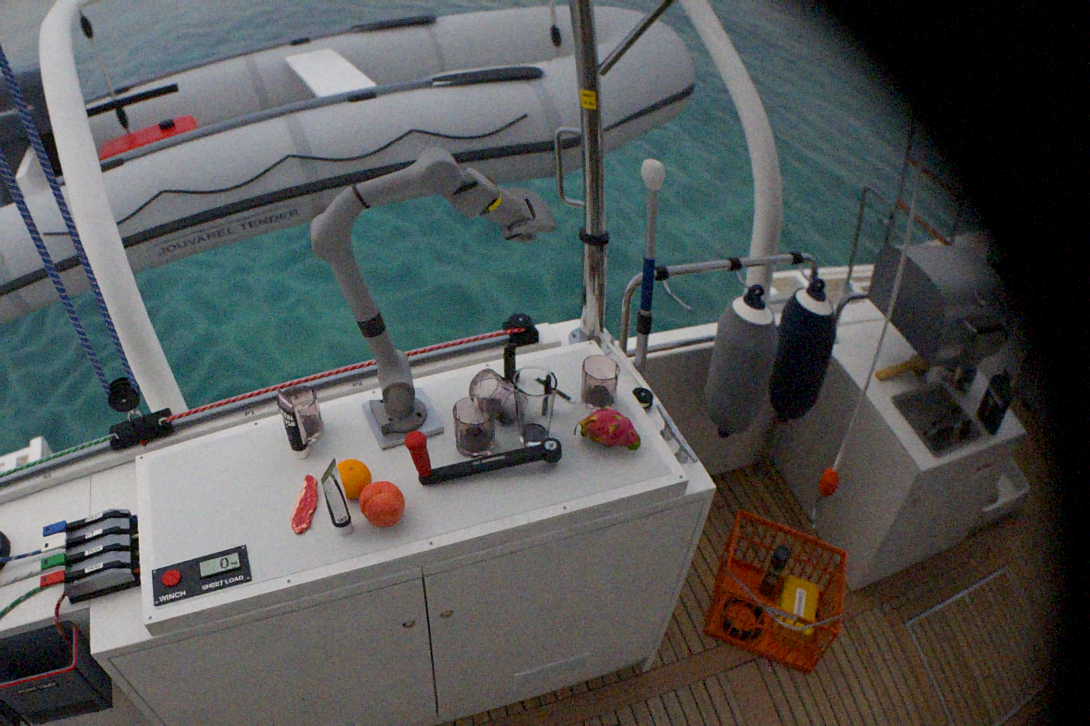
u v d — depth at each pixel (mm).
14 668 1626
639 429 1361
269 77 2689
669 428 1349
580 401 1438
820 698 1701
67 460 1716
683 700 1846
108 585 1486
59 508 1685
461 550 1341
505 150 1993
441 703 1836
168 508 1533
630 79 1910
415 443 1308
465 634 1578
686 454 1308
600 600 1561
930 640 1640
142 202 2070
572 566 1433
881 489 1559
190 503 1526
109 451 1707
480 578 1415
